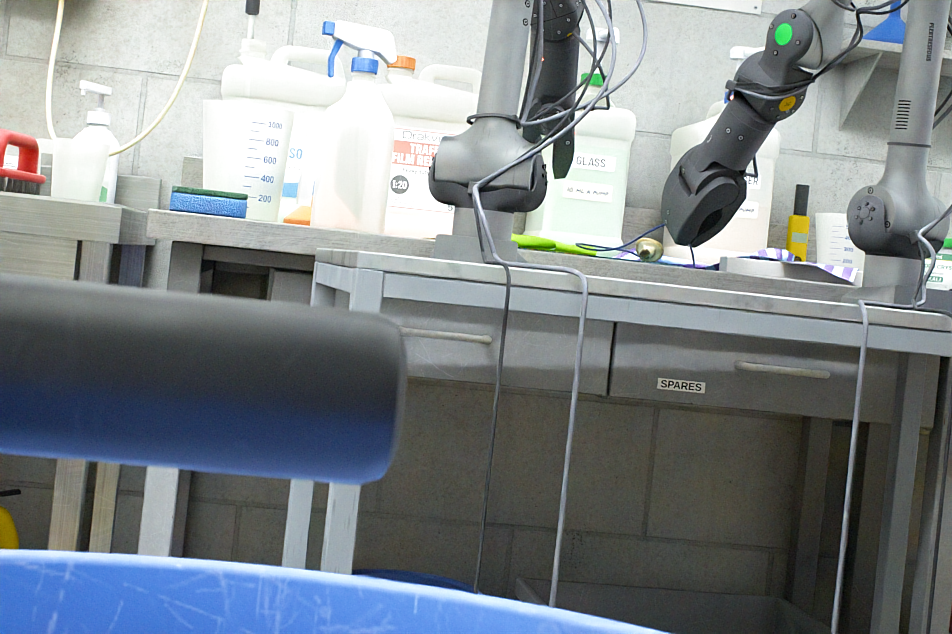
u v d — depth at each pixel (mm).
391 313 1961
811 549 2537
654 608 2402
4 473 2441
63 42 2449
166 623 404
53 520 1883
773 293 1970
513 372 1980
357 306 1405
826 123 2603
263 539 2490
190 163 2455
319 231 1900
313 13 2497
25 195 1858
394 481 2516
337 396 225
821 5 1829
